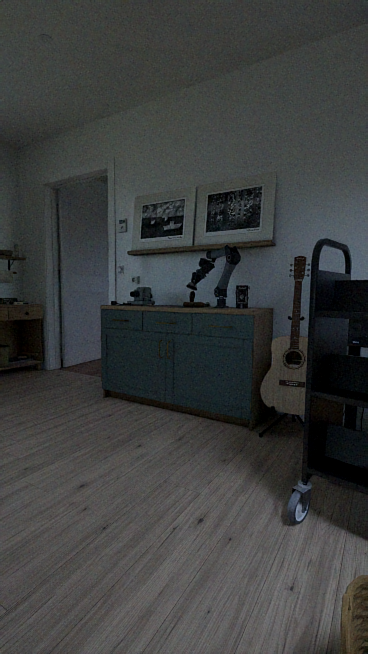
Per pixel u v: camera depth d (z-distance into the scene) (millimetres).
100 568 1066
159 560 1100
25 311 3551
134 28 2056
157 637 853
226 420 2286
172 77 2517
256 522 1288
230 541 1188
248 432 2131
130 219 3039
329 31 2066
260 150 2383
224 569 1066
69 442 1965
